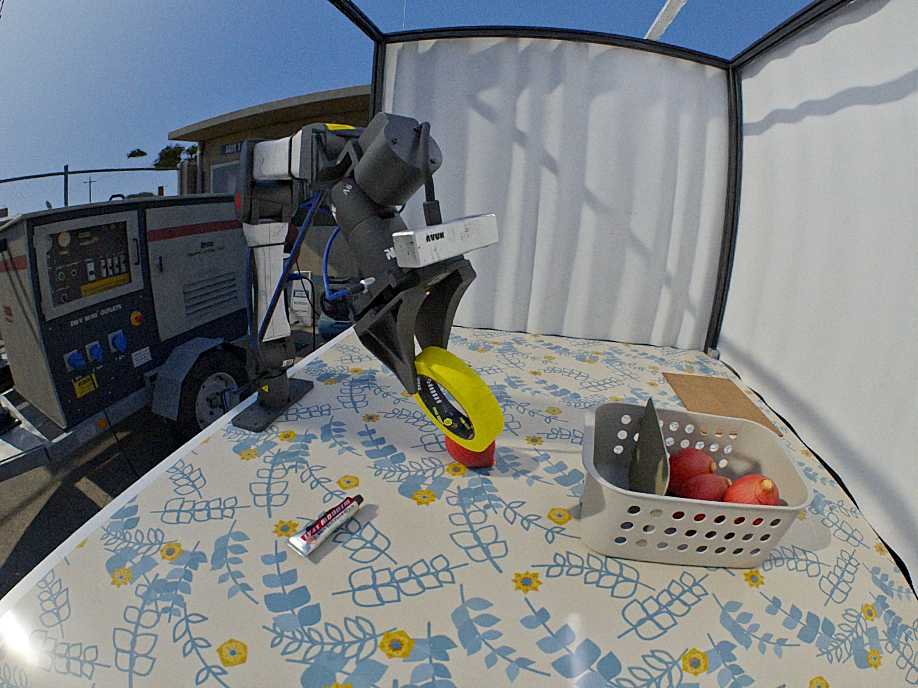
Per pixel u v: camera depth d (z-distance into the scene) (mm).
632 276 1059
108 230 1300
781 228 679
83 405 1188
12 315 1020
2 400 1130
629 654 253
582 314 1120
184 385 1580
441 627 298
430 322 376
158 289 1606
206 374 1719
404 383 373
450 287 341
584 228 1048
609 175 976
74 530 1064
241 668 222
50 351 1007
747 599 277
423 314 380
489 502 476
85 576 244
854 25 240
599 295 1095
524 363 940
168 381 1532
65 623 175
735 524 303
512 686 236
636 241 1026
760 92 672
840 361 472
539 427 658
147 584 274
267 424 613
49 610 176
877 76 247
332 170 329
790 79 524
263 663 233
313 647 262
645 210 990
